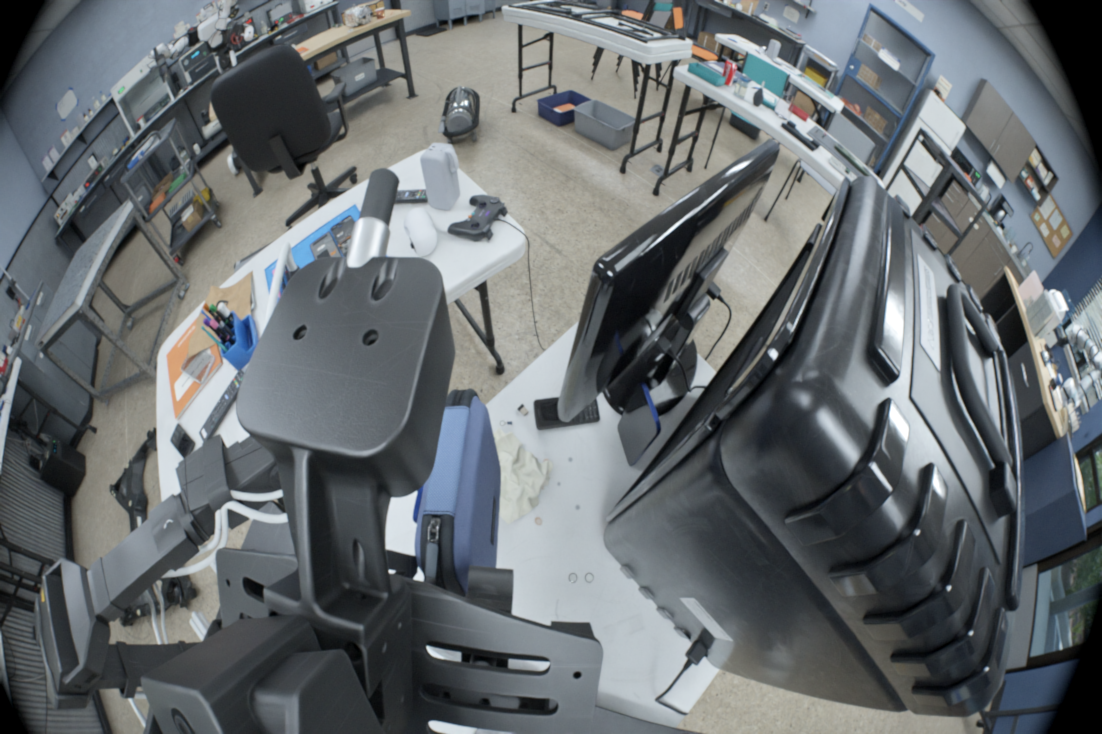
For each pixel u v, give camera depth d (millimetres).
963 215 1705
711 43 3280
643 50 1373
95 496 977
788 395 138
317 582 60
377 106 2593
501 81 2740
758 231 1899
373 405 62
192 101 2161
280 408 60
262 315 769
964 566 74
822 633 169
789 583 181
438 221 901
